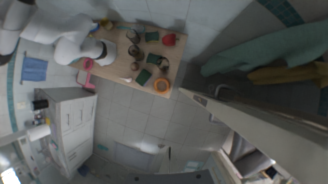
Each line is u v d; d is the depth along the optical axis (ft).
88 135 4.247
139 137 4.852
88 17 0.994
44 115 2.180
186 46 2.782
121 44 2.124
